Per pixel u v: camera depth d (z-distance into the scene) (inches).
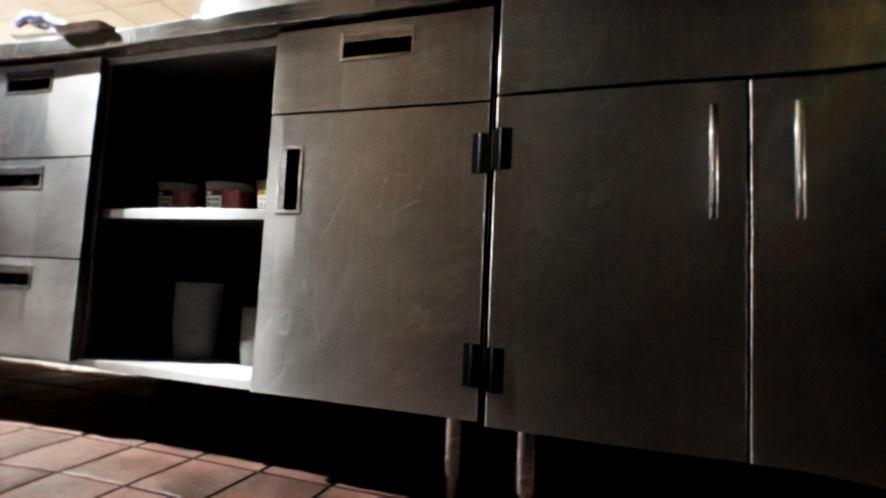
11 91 51.83
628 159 31.30
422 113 37.05
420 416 57.64
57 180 48.31
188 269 57.74
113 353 49.26
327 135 39.42
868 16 28.14
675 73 30.91
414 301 35.89
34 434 46.05
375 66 38.63
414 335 35.65
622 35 32.11
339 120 39.20
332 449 45.56
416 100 37.29
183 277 57.10
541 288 32.22
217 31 42.63
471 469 42.27
